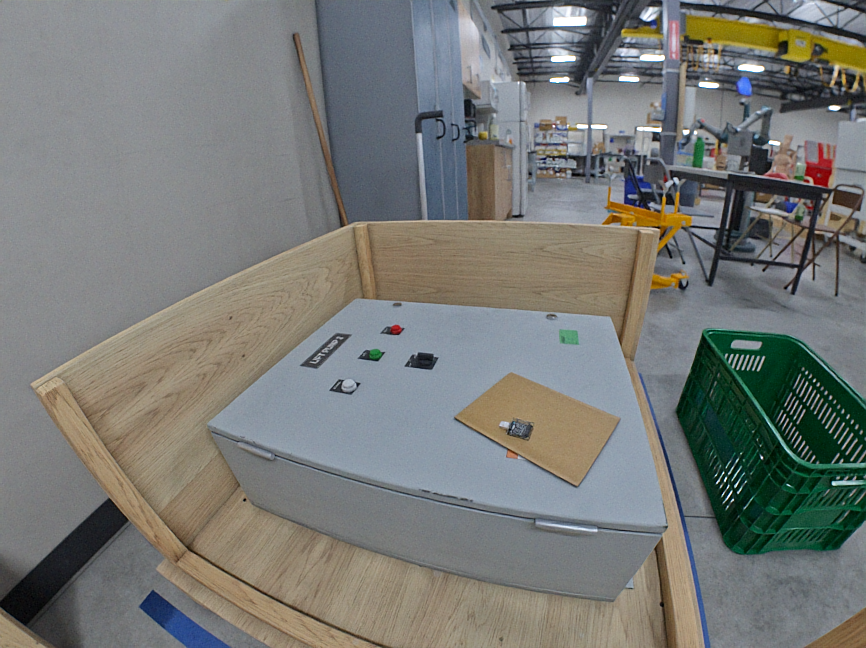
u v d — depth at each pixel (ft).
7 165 1.366
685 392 3.073
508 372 2.198
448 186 6.027
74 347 1.975
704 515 2.138
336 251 3.526
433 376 2.217
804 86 23.892
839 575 1.346
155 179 2.493
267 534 2.018
